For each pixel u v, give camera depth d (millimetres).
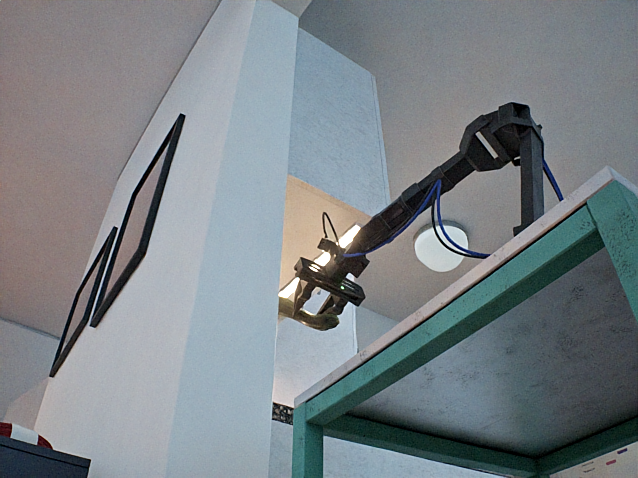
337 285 1026
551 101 2218
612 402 673
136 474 728
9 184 3207
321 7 1928
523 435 753
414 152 2448
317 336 2253
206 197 1003
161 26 2443
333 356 2243
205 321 803
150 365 881
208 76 1645
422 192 943
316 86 1538
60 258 3762
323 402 619
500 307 452
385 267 3086
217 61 1616
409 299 3325
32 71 2606
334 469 857
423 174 2549
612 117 2268
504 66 2099
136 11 2381
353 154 1445
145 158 2264
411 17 1952
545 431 743
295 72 1512
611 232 361
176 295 910
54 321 4410
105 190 3253
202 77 1757
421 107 2261
